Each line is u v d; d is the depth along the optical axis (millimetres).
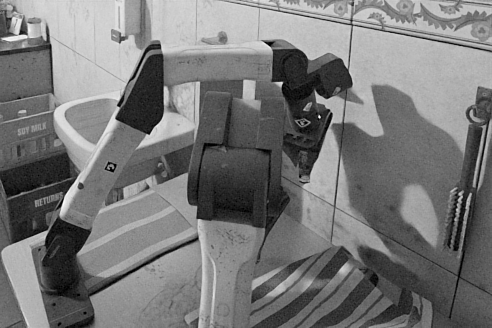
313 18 819
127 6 1313
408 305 612
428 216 660
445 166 634
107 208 865
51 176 1989
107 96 1357
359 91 748
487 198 586
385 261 729
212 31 1081
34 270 687
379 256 738
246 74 636
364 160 750
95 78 1760
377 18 705
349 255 686
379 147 724
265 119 411
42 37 2226
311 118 692
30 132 1915
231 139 442
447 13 613
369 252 755
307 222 872
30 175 1919
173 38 1234
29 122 1907
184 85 1208
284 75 642
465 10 592
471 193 577
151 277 688
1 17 2350
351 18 748
